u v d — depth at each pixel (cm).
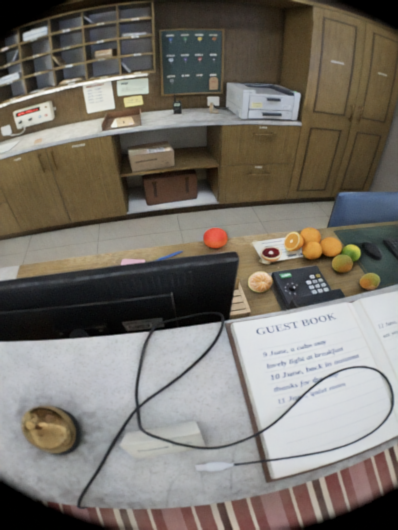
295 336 39.8
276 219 233.9
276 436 28.8
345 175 225.3
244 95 160.1
